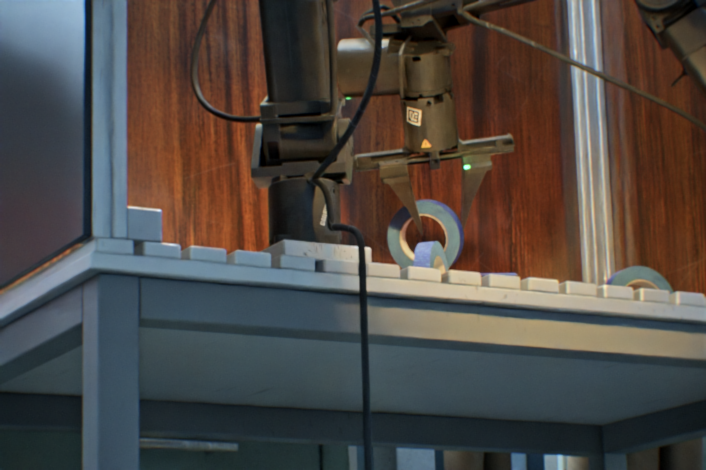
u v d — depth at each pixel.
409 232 2.431
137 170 2.277
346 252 1.696
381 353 1.953
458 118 2.501
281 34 1.722
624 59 2.551
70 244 1.601
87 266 1.577
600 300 1.795
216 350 1.914
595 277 2.513
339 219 1.722
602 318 1.804
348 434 2.282
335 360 1.982
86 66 1.606
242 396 2.173
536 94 2.566
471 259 2.465
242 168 2.342
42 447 2.383
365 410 1.620
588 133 2.555
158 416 2.177
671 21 2.087
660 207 2.459
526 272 2.499
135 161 2.278
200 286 1.622
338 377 2.076
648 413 2.372
